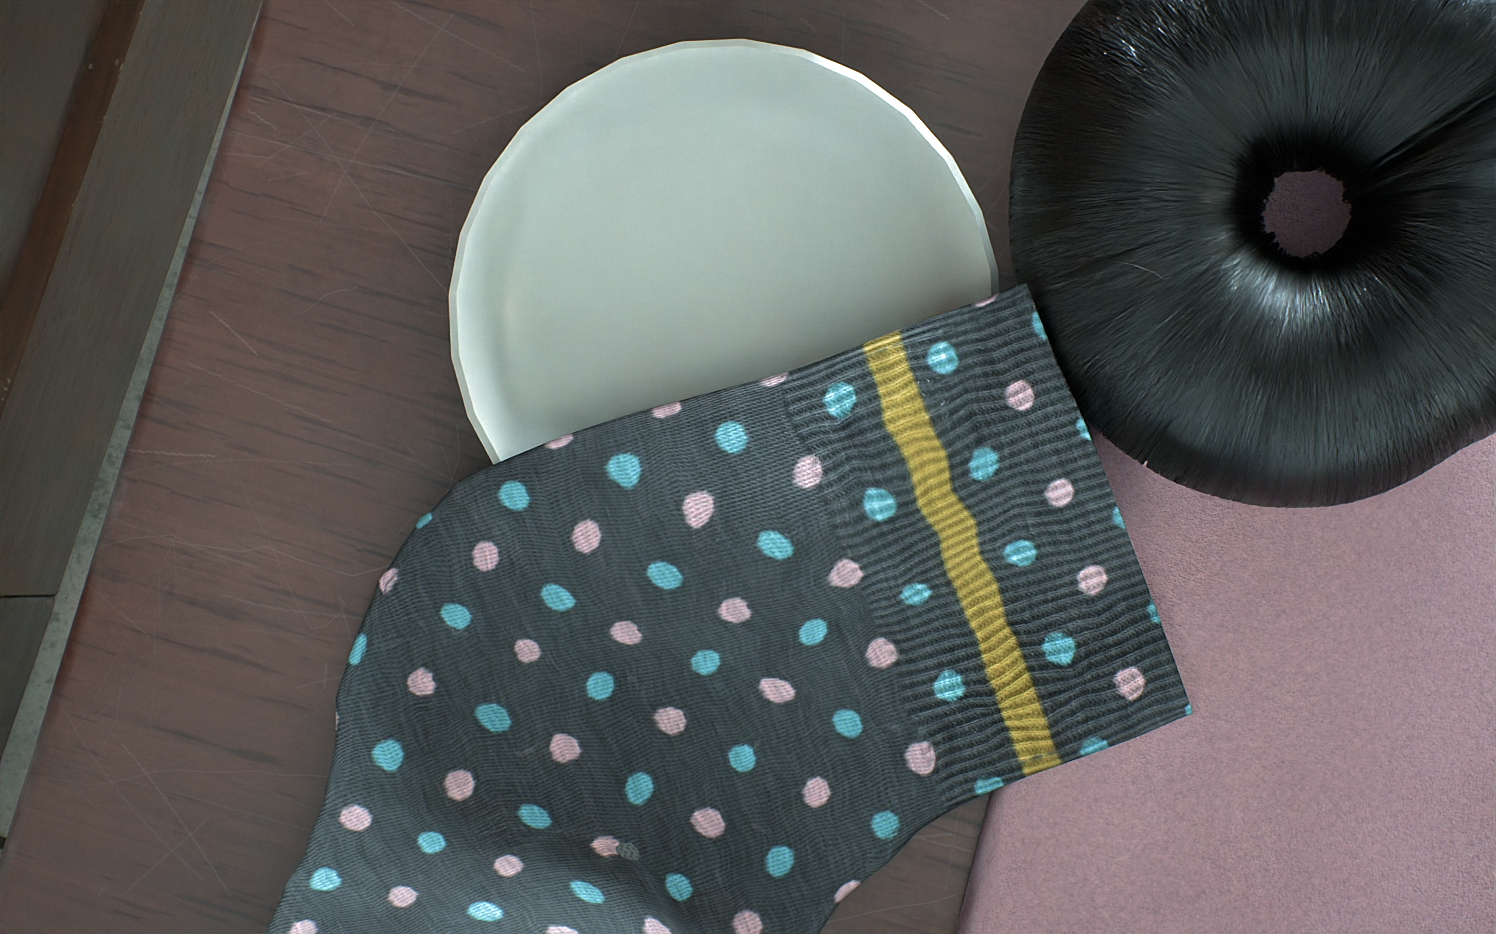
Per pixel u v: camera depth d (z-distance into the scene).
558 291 0.603
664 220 0.604
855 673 0.600
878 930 0.604
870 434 0.587
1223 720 0.602
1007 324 0.582
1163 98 0.570
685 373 0.603
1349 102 0.574
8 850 0.604
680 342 0.603
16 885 0.604
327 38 0.609
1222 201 0.572
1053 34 0.609
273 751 0.605
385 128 0.608
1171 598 0.603
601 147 0.603
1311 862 0.601
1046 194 0.577
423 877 0.588
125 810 0.604
